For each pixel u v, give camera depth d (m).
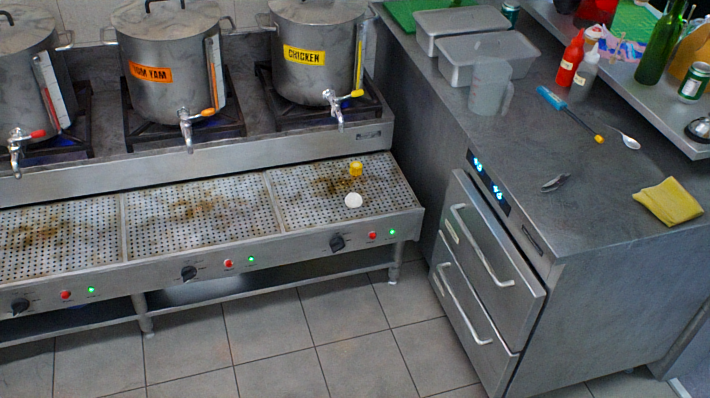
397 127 2.484
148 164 2.082
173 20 1.907
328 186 2.206
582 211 1.590
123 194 2.116
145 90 1.977
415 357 2.233
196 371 2.142
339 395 2.105
